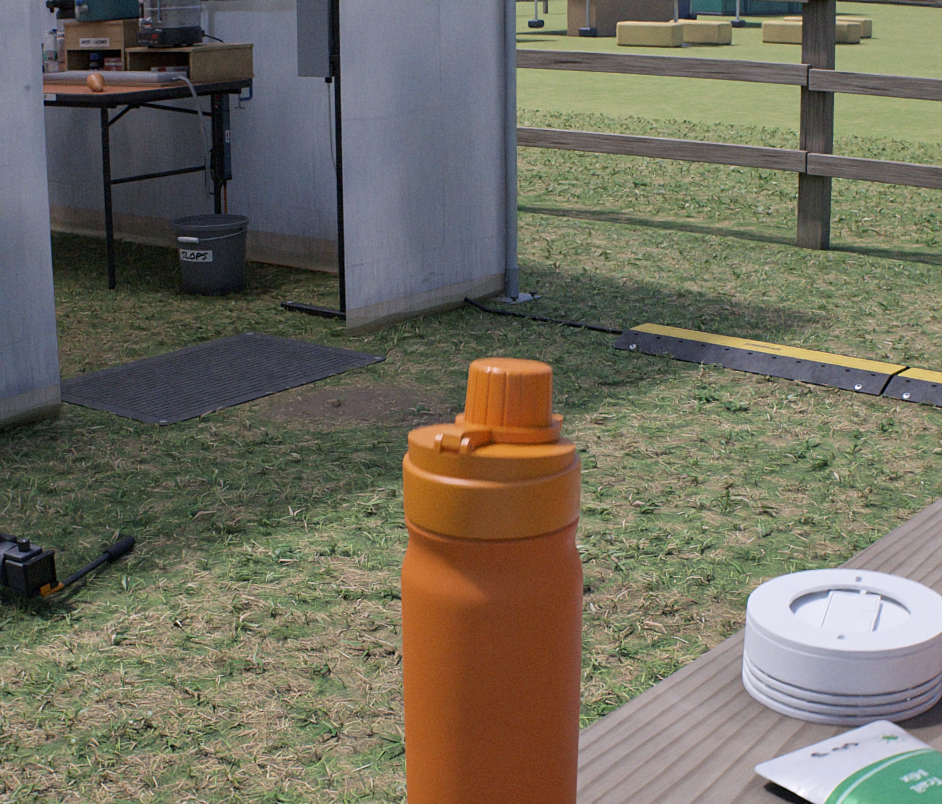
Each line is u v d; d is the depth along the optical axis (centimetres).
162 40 578.2
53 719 245.0
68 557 315.1
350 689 257.2
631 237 669.8
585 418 409.3
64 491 355.5
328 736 241.0
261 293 568.4
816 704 84.5
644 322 516.5
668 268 606.8
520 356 469.6
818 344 485.6
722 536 324.1
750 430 397.1
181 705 251.0
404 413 415.5
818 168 633.8
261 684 259.0
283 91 603.9
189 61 618.5
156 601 293.2
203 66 580.3
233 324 520.1
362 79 481.4
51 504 346.7
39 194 396.5
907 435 390.9
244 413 417.0
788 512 337.4
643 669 263.3
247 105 618.4
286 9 593.6
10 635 276.8
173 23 578.9
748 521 332.5
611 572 306.1
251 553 313.3
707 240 659.8
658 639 275.0
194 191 649.7
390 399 428.9
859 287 571.4
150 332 505.8
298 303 538.6
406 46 493.9
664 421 403.9
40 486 355.8
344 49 473.1
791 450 380.4
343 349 482.8
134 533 328.9
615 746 83.0
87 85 594.0
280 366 463.5
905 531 113.6
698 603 290.3
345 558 314.9
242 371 458.3
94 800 220.1
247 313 536.2
